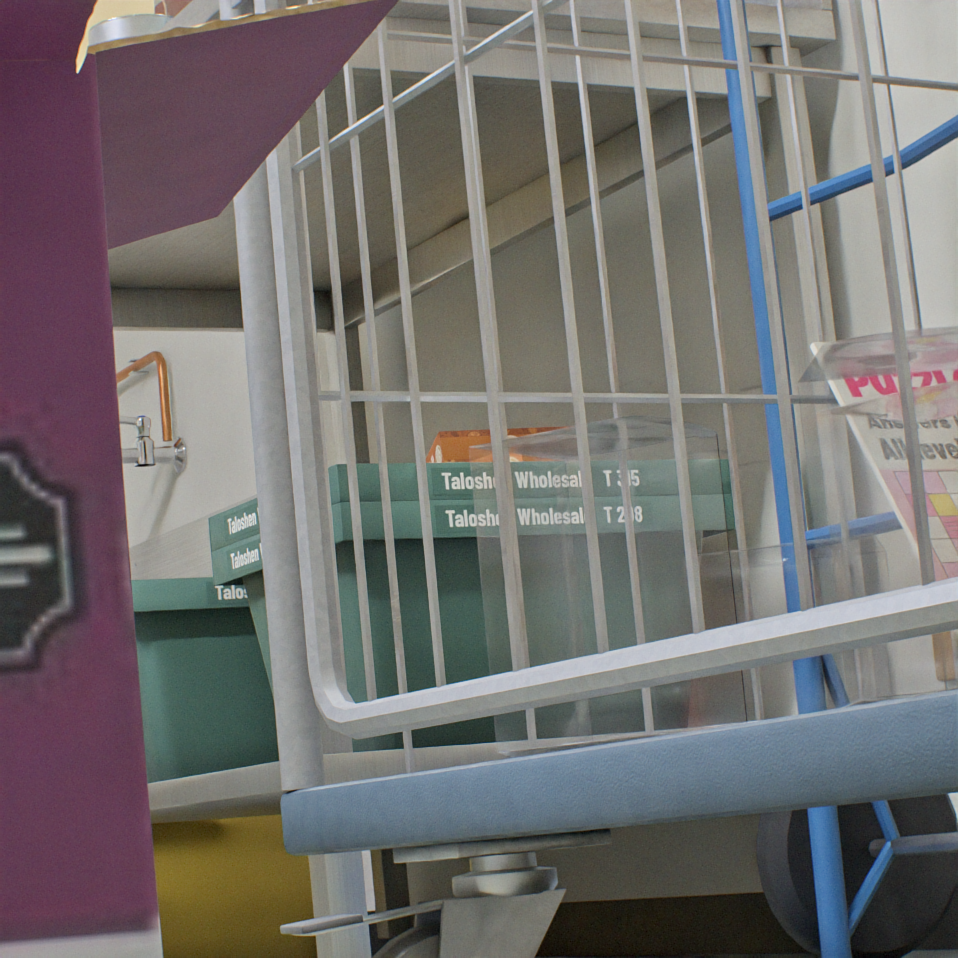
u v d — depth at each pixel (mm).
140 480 4016
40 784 554
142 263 2969
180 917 3176
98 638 564
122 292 3081
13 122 578
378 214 2845
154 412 3957
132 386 4044
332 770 2007
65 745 557
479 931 1263
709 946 2562
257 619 2388
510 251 2933
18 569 561
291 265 1319
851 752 899
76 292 576
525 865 1283
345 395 1271
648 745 1016
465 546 2237
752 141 966
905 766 872
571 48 1478
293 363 1311
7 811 551
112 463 571
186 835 3194
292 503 1334
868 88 904
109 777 559
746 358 2508
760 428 2488
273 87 677
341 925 1241
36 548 563
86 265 577
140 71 619
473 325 3016
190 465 3825
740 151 2129
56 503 566
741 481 2519
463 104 1163
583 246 2786
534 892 1275
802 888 2068
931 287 2245
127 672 564
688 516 1008
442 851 1259
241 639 2662
